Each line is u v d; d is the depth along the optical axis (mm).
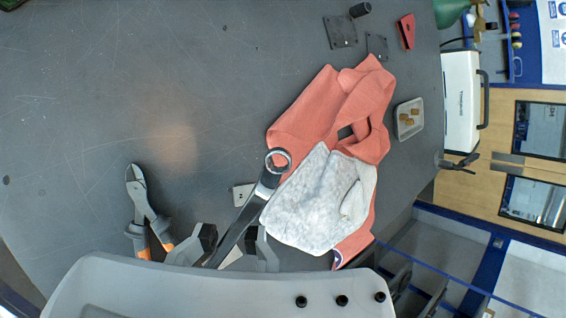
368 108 336
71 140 168
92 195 188
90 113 176
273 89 298
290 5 288
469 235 1972
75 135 170
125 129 202
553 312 789
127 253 216
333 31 335
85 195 183
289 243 335
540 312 869
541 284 1066
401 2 453
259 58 278
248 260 320
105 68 177
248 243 142
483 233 1811
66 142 164
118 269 96
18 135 128
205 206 270
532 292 1062
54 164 158
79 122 170
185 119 240
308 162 343
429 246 2122
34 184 145
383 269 2004
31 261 140
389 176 512
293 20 295
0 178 117
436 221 2344
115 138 197
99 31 164
